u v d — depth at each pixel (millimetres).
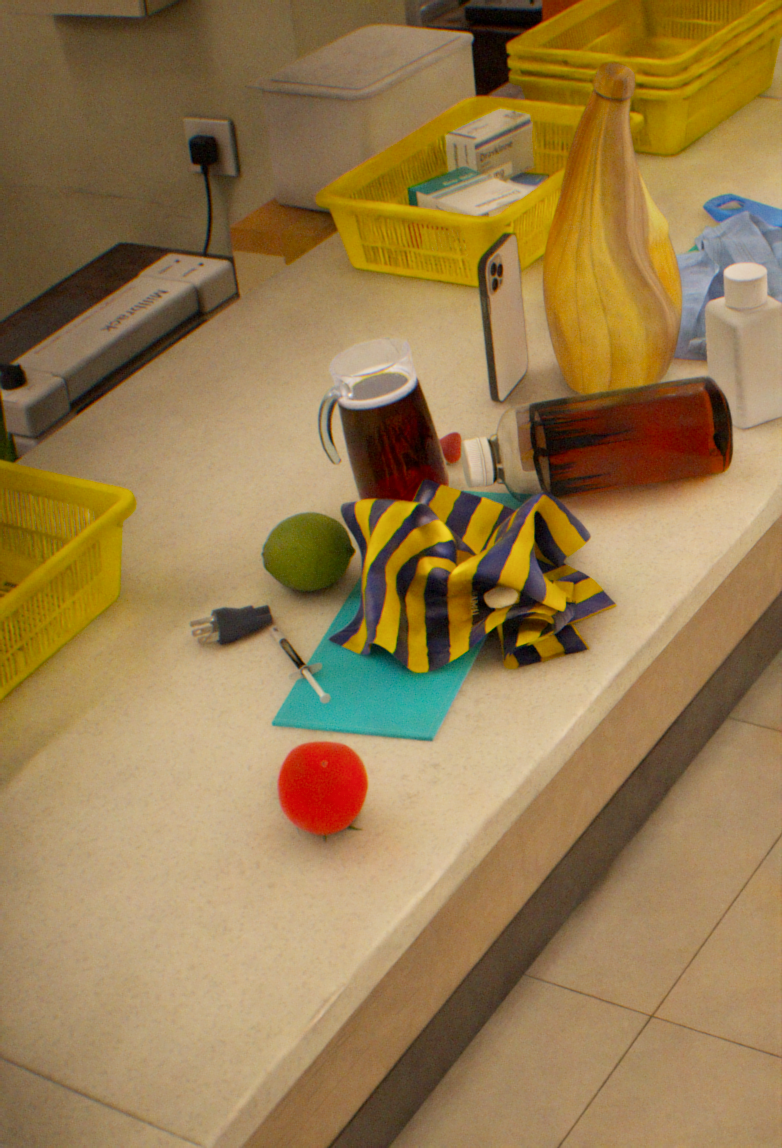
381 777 1433
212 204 2751
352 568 1641
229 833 1390
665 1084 2557
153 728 1484
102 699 1515
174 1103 1197
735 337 1737
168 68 2635
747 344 1742
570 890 2777
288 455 1789
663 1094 2544
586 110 1700
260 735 1474
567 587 1573
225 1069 1219
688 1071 2573
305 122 2221
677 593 1599
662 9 2488
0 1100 1198
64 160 2817
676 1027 2632
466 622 1566
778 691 3178
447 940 2500
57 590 1628
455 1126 2508
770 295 1990
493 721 1479
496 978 2639
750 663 3159
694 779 3018
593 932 2772
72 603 1560
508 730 1471
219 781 1434
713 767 3038
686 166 2275
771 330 1749
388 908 1328
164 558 1665
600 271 1758
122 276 2710
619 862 2881
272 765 1447
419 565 1545
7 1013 1256
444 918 2480
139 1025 1248
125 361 2396
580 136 1713
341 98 2173
